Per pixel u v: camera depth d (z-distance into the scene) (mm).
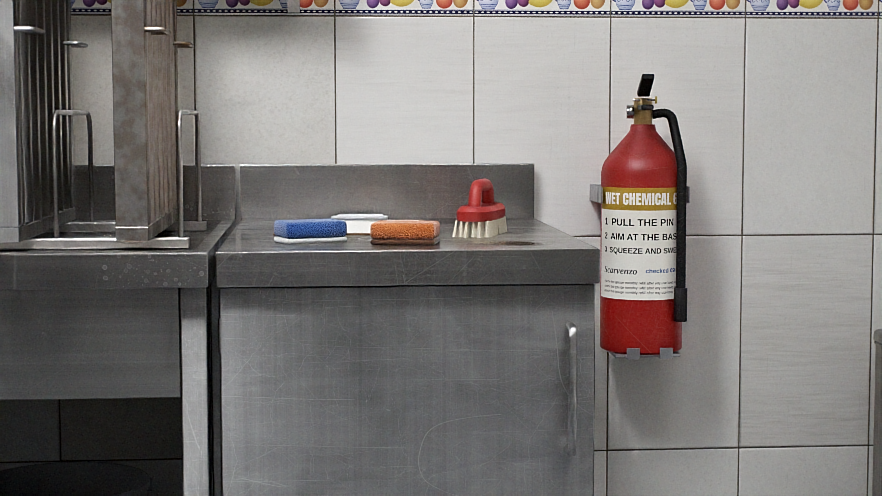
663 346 2683
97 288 2066
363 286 2117
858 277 2867
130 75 2107
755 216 2841
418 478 2144
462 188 2757
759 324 2859
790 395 2876
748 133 2826
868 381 2886
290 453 2126
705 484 2877
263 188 2727
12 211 2109
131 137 2114
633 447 2859
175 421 2783
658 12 2792
